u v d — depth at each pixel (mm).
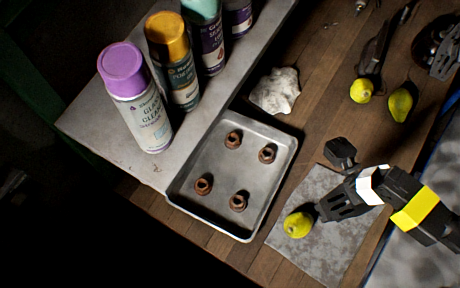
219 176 1092
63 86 815
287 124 1147
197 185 1053
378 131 1123
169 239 1732
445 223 623
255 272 991
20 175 760
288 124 1147
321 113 1155
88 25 794
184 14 644
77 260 1260
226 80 774
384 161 1087
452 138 1173
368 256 991
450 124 1191
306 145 1118
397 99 1089
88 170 1058
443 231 620
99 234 1311
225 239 1028
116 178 1104
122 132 741
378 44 1123
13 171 764
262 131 1119
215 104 754
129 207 1369
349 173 732
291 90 1156
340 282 970
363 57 1199
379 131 1123
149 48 604
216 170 1100
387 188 644
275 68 1206
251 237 977
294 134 1134
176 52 594
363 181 682
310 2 1319
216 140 1136
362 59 1198
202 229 1041
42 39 708
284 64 1229
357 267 983
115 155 724
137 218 1548
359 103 1161
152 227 1590
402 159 1086
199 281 1846
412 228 630
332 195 749
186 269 1870
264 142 1125
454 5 1281
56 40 739
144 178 703
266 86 1162
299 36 1267
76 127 751
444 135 1178
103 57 525
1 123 718
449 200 1102
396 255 1053
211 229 1040
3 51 585
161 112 629
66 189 1009
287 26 1285
